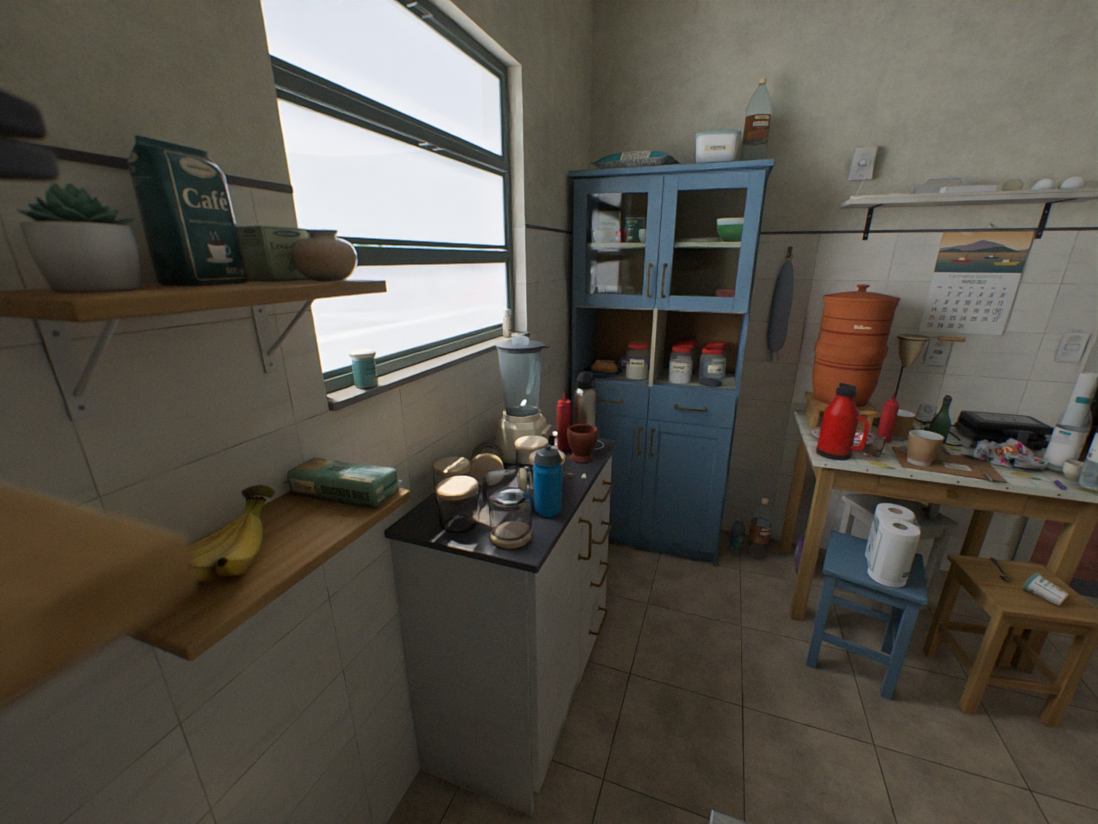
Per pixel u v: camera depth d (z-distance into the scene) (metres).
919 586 1.557
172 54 0.620
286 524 0.758
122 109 0.577
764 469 2.496
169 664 0.702
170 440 0.669
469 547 1.069
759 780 1.398
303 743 0.971
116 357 0.599
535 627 1.095
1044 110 1.737
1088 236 1.800
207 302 0.496
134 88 0.586
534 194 1.749
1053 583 1.573
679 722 1.572
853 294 1.908
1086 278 1.838
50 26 0.511
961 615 2.047
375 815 1.238
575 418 1.592
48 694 0.572
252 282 0.663
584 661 1.647
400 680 1.277
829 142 1.981
